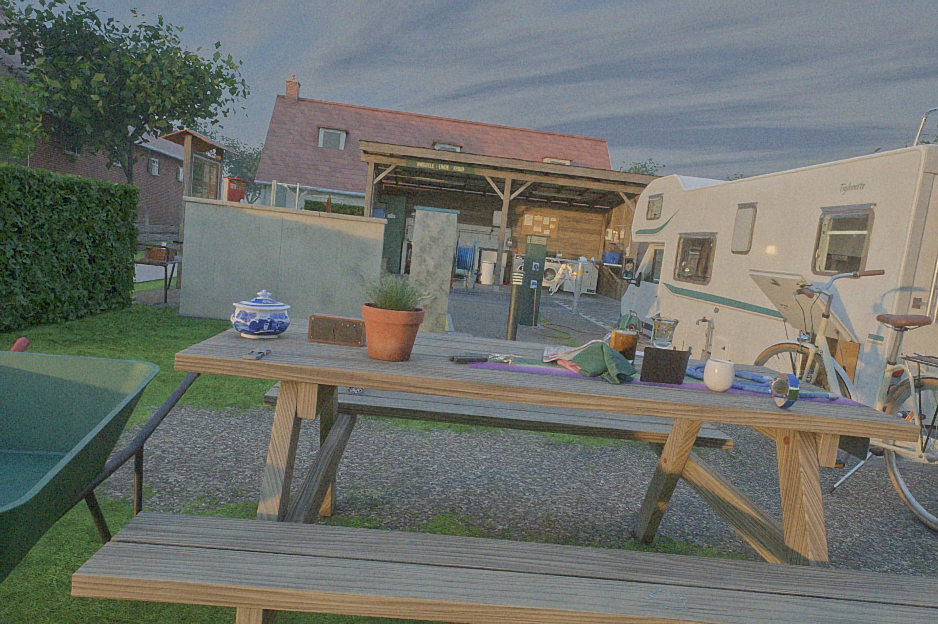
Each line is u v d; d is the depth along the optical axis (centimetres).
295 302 660.9
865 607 126.6
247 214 648.1
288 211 647.7
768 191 608.7
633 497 295.8
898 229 435.4
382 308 158.9
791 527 154.7
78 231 572.9
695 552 246.5
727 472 348.1
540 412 248.4
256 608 111.0
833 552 261.3
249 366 143.4
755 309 609.3
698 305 736.3
